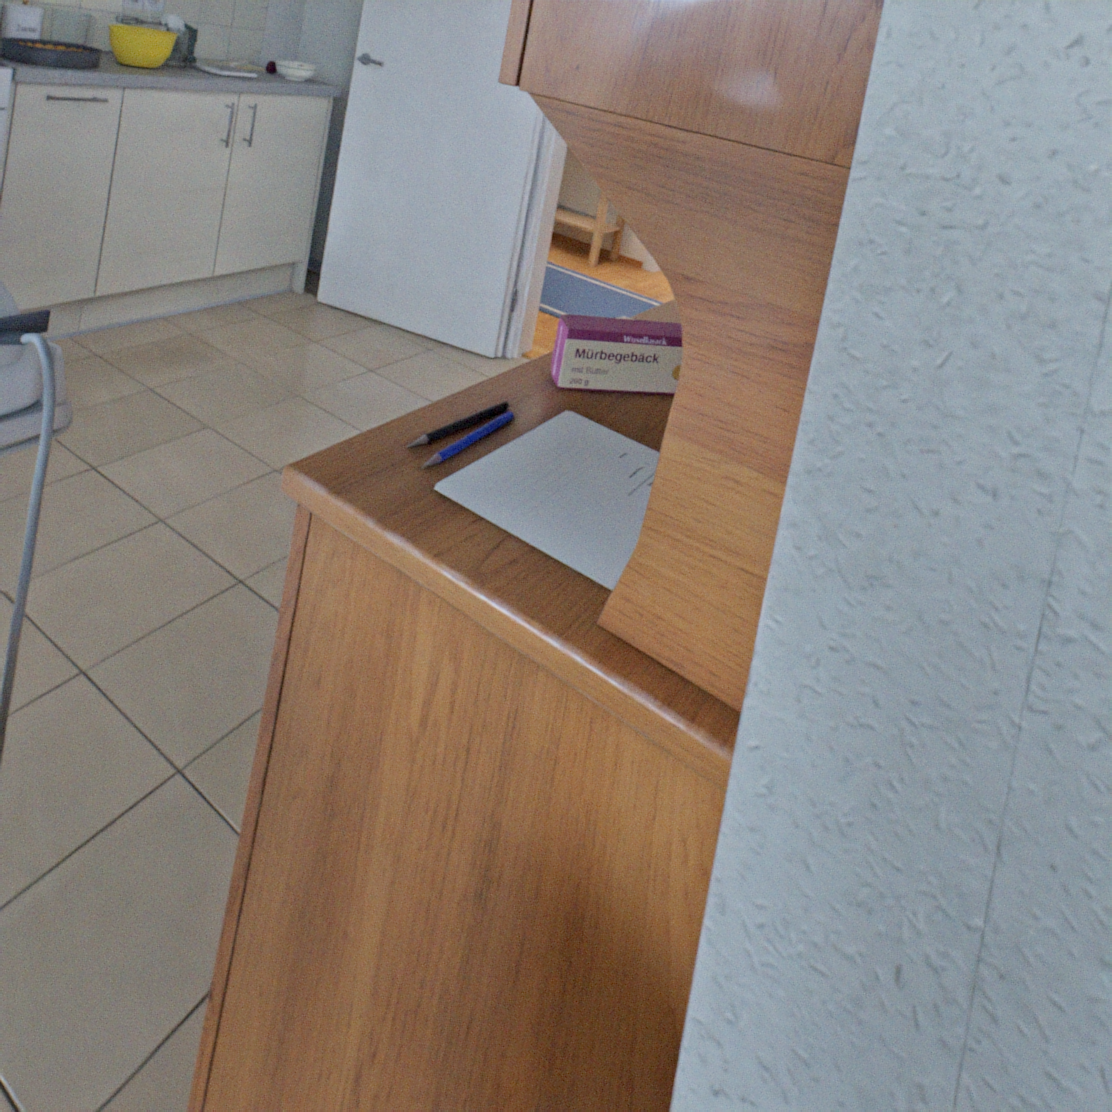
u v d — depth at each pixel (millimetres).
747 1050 338
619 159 566
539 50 602
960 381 304
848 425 324
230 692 1457
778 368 505
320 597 671
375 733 636
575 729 546
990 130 301
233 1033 700
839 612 323
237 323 2985
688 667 529
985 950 296
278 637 697
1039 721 288
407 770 618
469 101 3108
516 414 850
